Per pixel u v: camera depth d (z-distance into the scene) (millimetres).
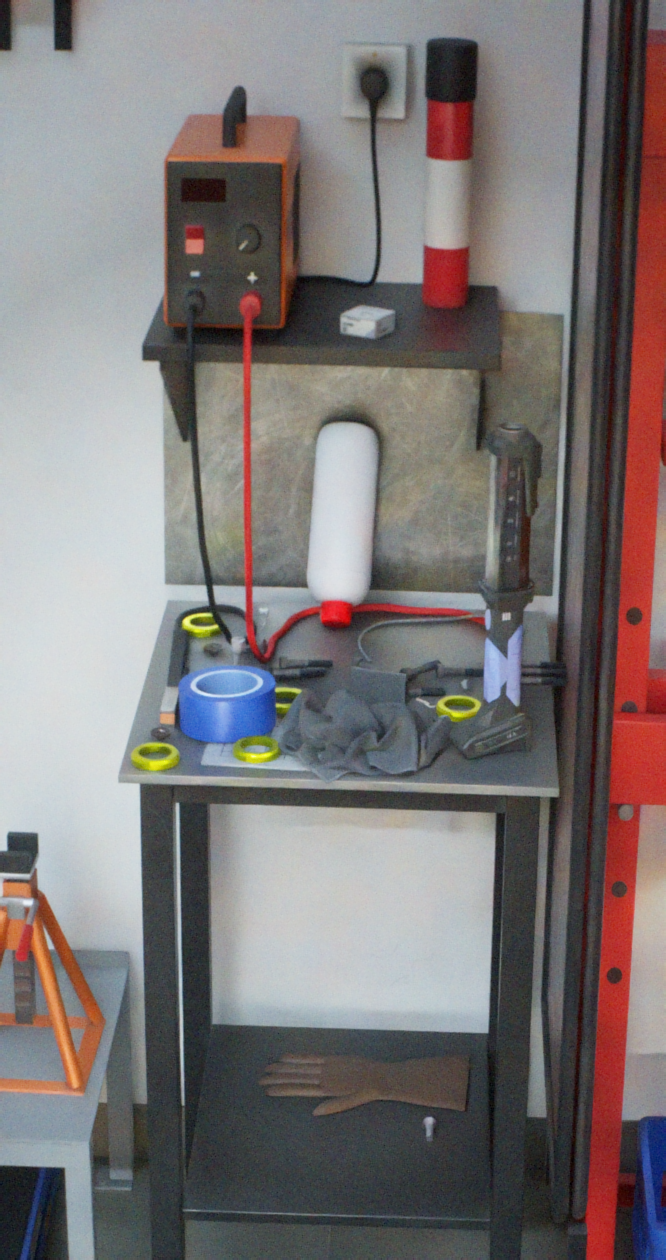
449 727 3040
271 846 3633
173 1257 3253
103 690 3533
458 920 3684
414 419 3375
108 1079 3704
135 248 3279
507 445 2868
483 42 3175
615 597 2829
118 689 3533
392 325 3082
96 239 3273
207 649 3248
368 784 2948
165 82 3190
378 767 2954
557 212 3268
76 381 3352
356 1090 3474
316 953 3703
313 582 3311
